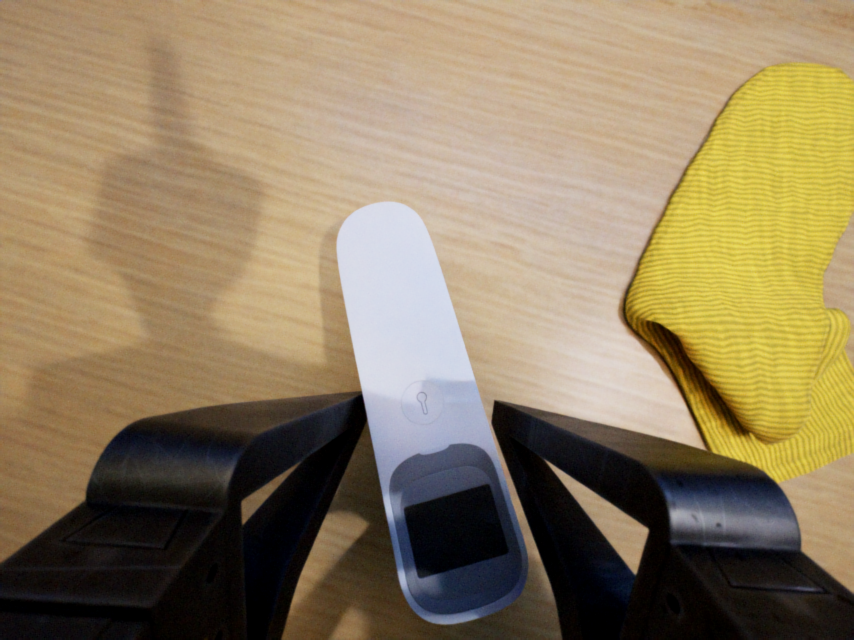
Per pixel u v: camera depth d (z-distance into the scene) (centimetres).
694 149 14.7
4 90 14.8
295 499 8.0
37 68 14.9
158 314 14.1
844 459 13.8
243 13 15.1
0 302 14.1
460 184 14.6
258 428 5.4
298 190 14.5
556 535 7.7
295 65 14.9
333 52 15.0
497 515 9.5
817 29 15.1
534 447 8.8
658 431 13.8
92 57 14.9
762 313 12.7
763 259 14.0
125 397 13.9
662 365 14.0
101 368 13.9
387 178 14.6
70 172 14.5
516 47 15.0
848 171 14.3
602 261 14.3
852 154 14.4
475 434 10.0
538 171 14.6
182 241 14.3
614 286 14.3
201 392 13.9
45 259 14.3
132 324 14.1
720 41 15.1
